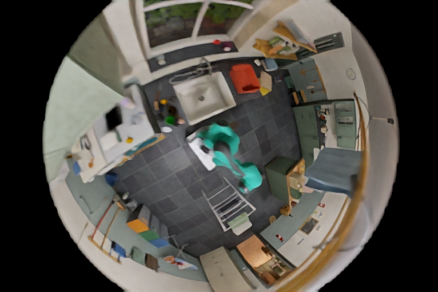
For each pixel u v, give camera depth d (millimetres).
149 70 728
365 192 468
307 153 3137
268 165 2746
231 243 2859
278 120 2880
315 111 2260
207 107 1492
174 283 661
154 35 1406
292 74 2766
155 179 1889
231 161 533
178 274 1042
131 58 432
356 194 58
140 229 1268
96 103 241
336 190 231
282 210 3407
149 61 707
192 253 2349
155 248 1353
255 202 2907
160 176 1925
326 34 431
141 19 226
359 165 188
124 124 712
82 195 517
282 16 374
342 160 278
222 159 529
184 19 1544
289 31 488
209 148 686
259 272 3731
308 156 3141
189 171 2133
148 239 1321
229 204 2489
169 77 1020
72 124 153
